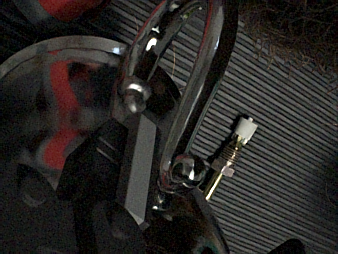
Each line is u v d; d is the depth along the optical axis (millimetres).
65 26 264
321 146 390
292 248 161
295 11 219
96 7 285
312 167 393
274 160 381
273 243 401
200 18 338
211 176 369
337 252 424
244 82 358
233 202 380
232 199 379
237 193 379
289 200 394
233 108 361
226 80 354
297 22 226
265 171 381
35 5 243
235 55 351
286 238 403
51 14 252
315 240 413
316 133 386
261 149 375
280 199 392
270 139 376
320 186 400
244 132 355
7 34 306
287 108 373
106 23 321
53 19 253
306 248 160
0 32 304
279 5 228
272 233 398
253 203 385
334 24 190
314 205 403
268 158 379
